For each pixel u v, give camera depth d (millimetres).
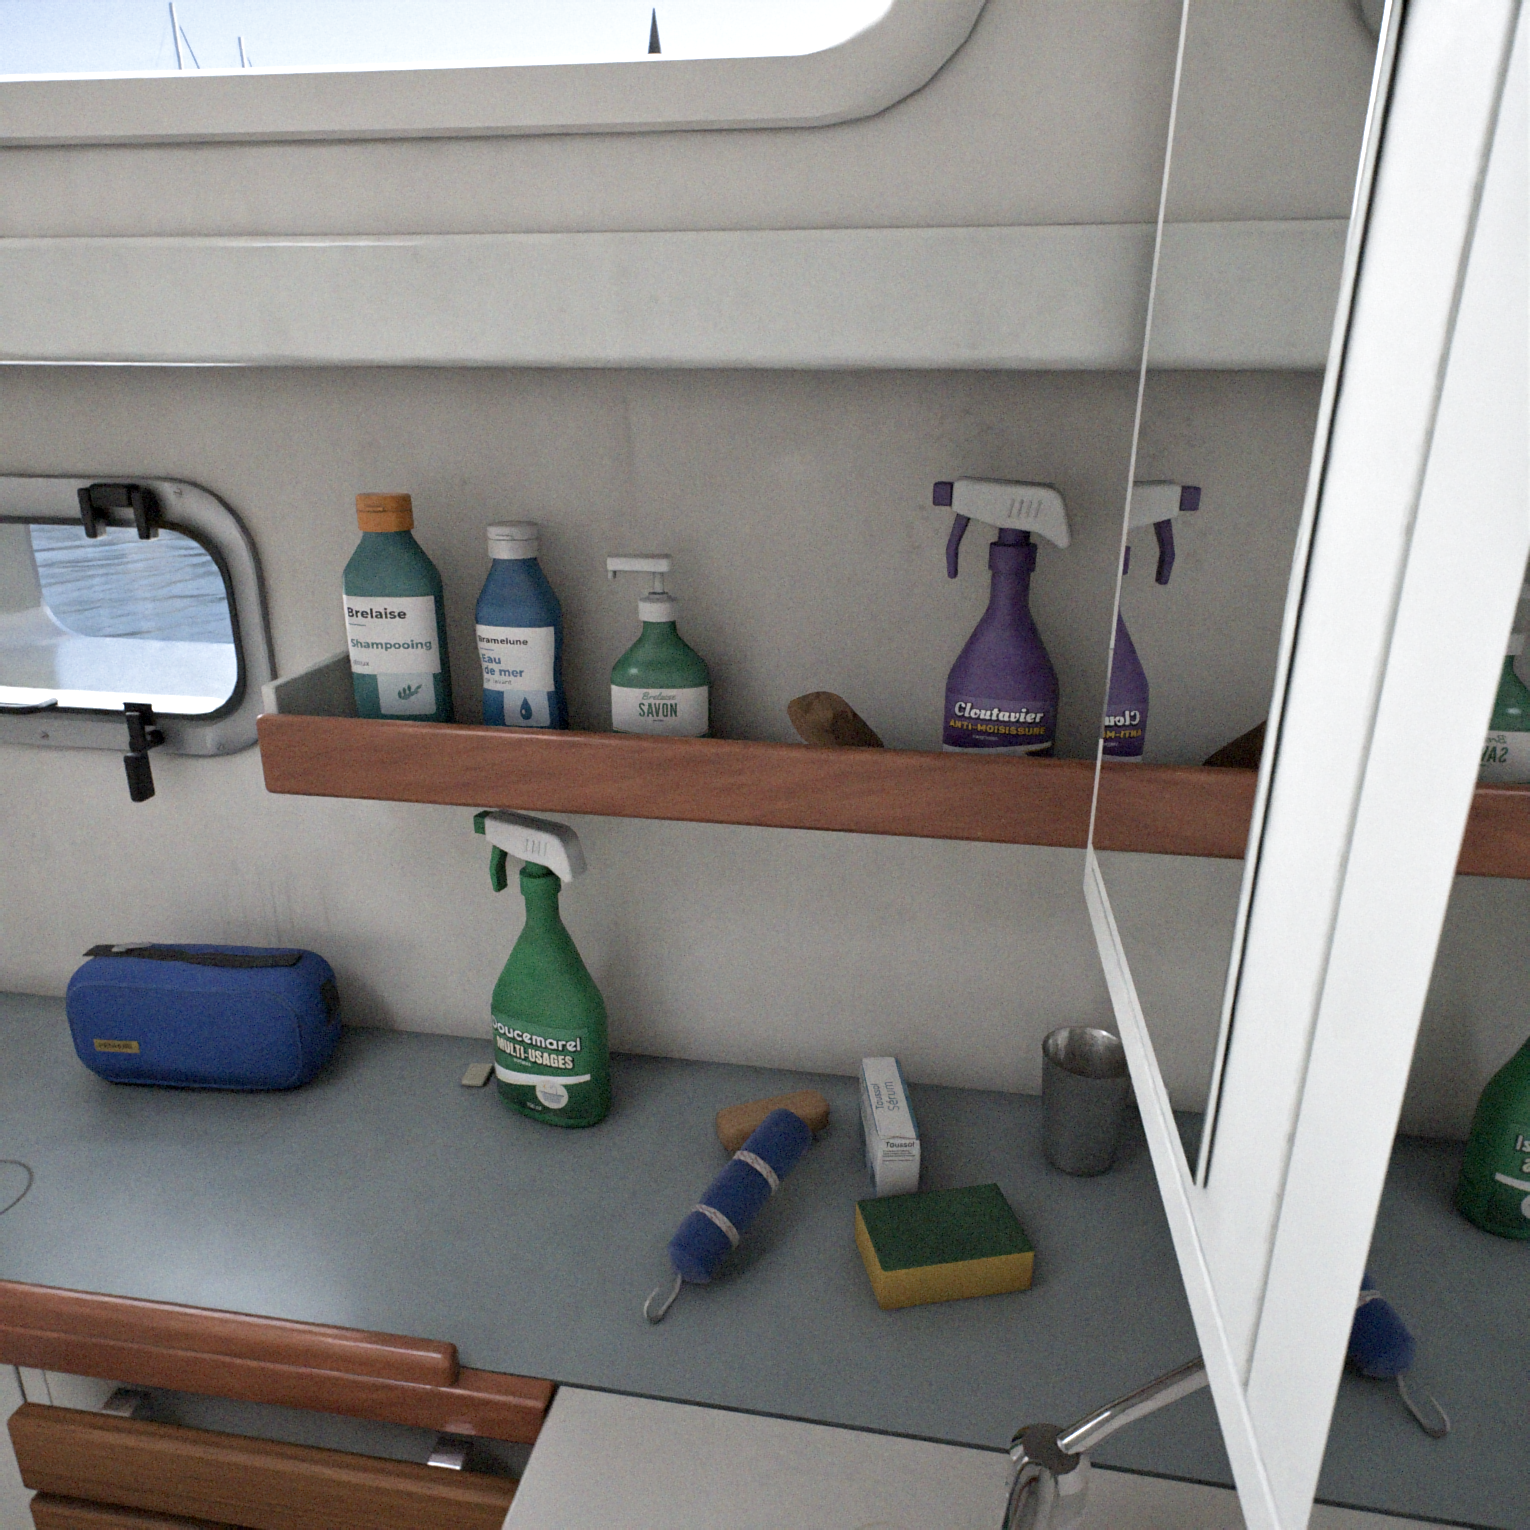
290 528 927
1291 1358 232
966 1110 963
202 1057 951
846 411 823
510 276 551
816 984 985
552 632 848
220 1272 785
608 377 844
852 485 840
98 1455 717
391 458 893
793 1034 1006
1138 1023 412
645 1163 895
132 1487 722
